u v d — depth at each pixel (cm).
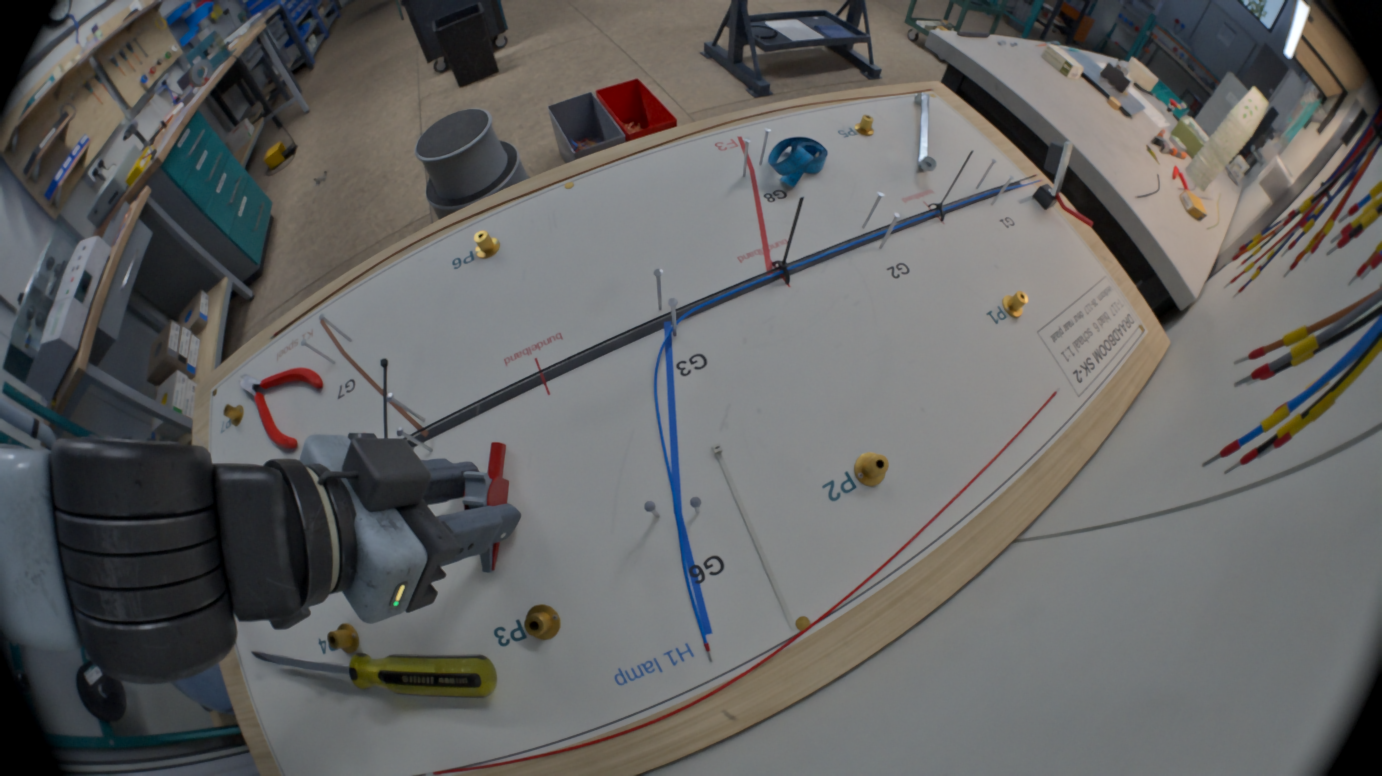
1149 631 9.2
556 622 26.2
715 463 30.9
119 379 76.8
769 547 28.6
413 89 202.6
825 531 29.0
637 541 28.7
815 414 32.3
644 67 195.7
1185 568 10.0
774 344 34.5
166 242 92.1
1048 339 35.3
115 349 75.6
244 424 31.1
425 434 31.4
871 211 37.2
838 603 26.8
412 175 166.2
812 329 35.1
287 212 164.5
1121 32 276.3
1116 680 8.7
